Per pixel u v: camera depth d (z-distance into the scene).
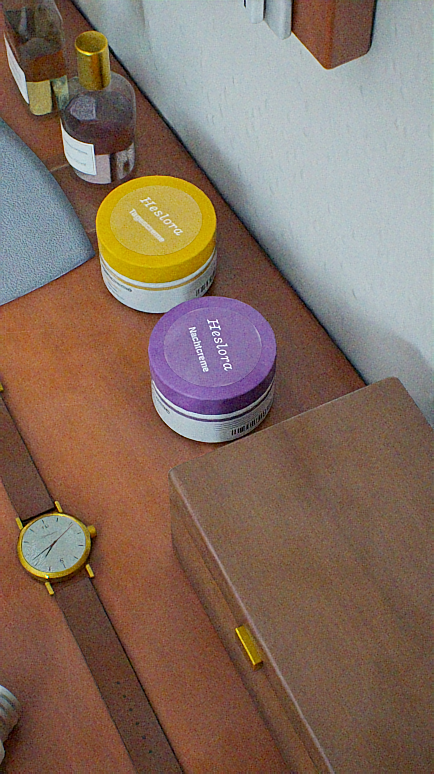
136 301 0.737
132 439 0.702
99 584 0.658
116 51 0.859
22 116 0.828
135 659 0.637
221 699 0.626
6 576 0.660
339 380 0.722
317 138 0.654
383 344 0.689
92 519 0.677
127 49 0.839
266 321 0.691
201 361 0.677
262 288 0.756
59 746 0.614
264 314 0.746
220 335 0.686
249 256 0.768
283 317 0.745
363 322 0.699
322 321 0.747
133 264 0.712
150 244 0.718
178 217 0.728
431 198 0.580
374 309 0.680
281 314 0.746
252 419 0.692
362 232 0.654
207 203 0.734
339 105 0.619
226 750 0.613
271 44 0.655
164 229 0.724
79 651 0.639
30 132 0.821
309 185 0.686
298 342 0.736
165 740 0.613
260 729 0.618
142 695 0.624
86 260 0.766
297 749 0.570
